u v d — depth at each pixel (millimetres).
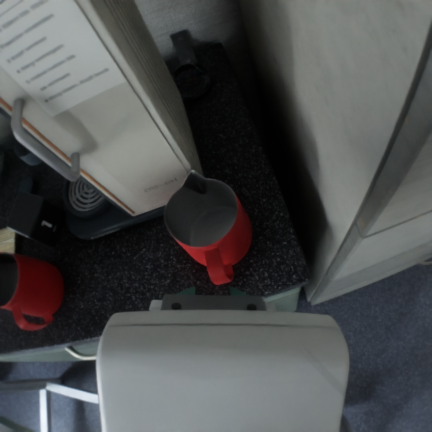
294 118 453
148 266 468
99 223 480
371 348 1129
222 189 405
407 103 151
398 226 323
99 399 72
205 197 442
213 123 523
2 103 215
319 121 332
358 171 264
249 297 212
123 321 80
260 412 71
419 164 176
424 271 1170
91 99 247
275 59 425
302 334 76
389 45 140
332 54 223
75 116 258
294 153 554
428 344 1071
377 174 231
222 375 71
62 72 212
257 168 481
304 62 302
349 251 384
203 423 71
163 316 82
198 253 373
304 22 250
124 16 257
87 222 486
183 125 426
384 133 189
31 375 1378
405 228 348
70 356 820
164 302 203
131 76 240
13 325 485
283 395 72
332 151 323
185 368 71
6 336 481
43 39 181
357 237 332
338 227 402
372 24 146
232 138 506
